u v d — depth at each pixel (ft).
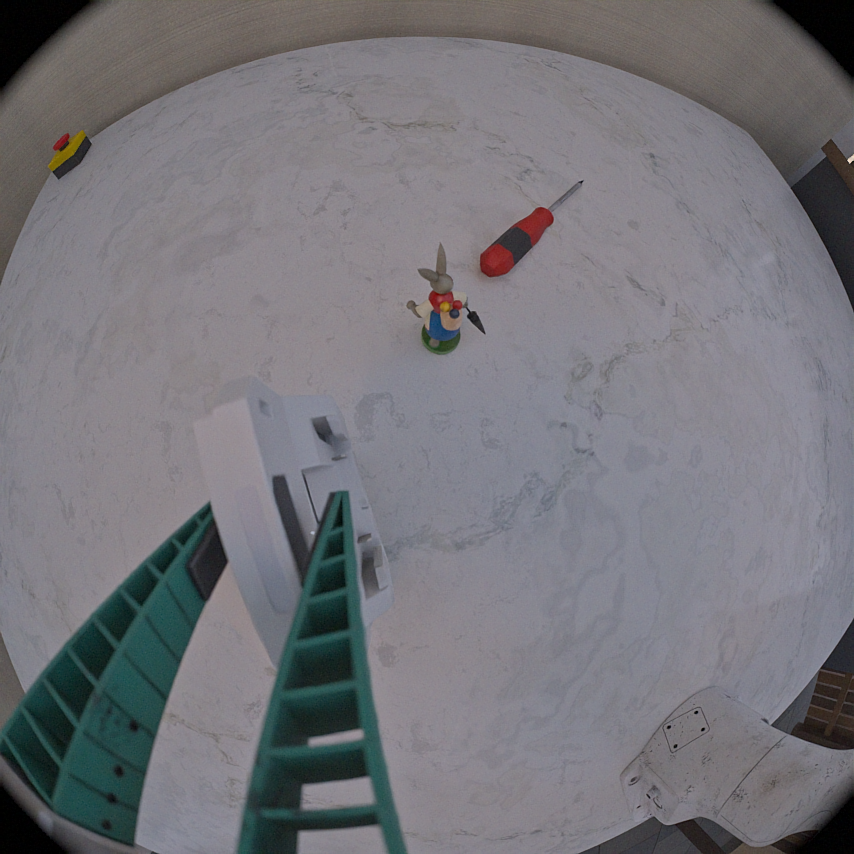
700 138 1.392
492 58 1.271
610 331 1.014
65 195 0.922
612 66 1.562
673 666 0.877
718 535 0.957
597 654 0.867
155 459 0.833
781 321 1.164
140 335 0.876
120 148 0.989
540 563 0.893
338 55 1.181
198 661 0.759
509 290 0.998
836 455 1.112
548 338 0.986
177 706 0.718
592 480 0.938
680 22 0.800
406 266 0.979
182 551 0.220
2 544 0.675
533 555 0.894
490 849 0.706
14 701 0.900
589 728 0.826
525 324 0.986
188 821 0.587
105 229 0.915
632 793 0.752
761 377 1.080
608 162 1.165
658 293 1.064
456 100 1.146
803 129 1.287
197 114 1.045
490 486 0.910
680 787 0.558
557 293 1.014
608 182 1.137
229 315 0.912
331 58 1.171
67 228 0.898
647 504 0.945
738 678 0.886
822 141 1.244
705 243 1.156
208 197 0.967
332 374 0.915
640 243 1.094
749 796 0.305
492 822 0.738
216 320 0.906
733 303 1.119
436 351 0.930
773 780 0.281
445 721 0.803
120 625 0.164
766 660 0.908
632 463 0.958
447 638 0.843
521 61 1.296
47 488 0.761
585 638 0.872
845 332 1.324
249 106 1.065
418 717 0.800
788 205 1.480
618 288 1.044
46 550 0.726
